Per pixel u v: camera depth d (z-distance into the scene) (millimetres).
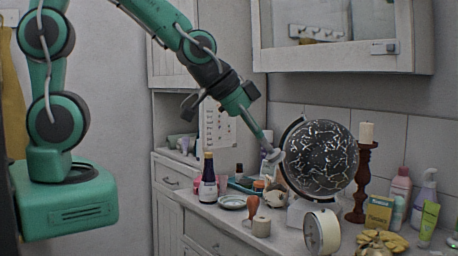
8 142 1267
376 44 720
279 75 1273
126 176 1636
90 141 1540
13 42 1341
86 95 1501
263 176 1260
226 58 1233
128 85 1571
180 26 571
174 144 1558
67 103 556
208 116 1236
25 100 1399
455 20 622
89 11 1446
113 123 1570
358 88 948
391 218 744
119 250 1682
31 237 509
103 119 1548
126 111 1587
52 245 1538
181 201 1159
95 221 556
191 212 1155
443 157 698
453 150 669
